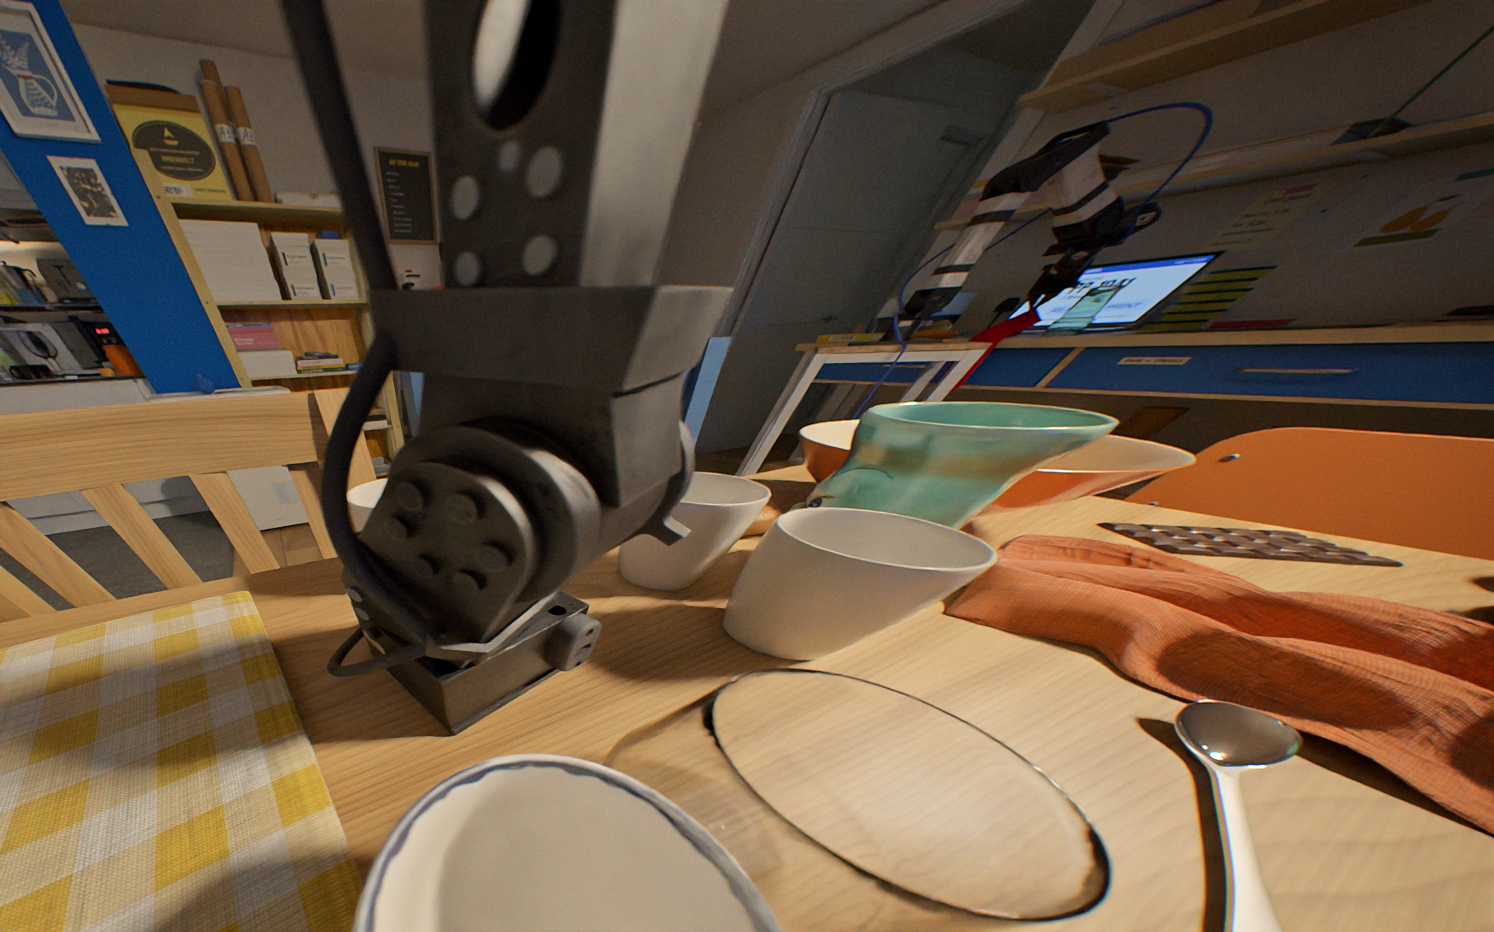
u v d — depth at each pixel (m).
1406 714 0.164
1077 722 0.186
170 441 0.337
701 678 0.220
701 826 0.084
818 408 3.246
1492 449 0.366
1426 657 0.184
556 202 0.060
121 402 1.789
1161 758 0.169
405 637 0.170
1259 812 0.150
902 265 2.547
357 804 0.167
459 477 0.082
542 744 0.188
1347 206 0.966
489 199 0.065
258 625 0.261
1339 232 0.983
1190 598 0.228
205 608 0.276
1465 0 0.820
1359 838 0.141
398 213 1.824
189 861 0.140
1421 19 0.852
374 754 0.188
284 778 0.165
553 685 0.221
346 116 0.063
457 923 0.119
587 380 0.072
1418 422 0.988
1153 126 1.116
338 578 0.336
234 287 1.623
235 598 0.289
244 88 1.440
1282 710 0.182
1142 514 0.376
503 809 0.123
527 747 0.187
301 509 1.995
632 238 0.069
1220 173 0.968
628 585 0.307
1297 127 0.978
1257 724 0.170
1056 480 0.268
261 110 1.489
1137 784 0.161
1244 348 0.866
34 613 0.368
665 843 0.093
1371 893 0.128
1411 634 0.184
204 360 1.747
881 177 1.944
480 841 0.131
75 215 1.339
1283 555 0.296
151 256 1.469
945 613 0.259
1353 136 0.885
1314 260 1.015
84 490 0.338
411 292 0.076
